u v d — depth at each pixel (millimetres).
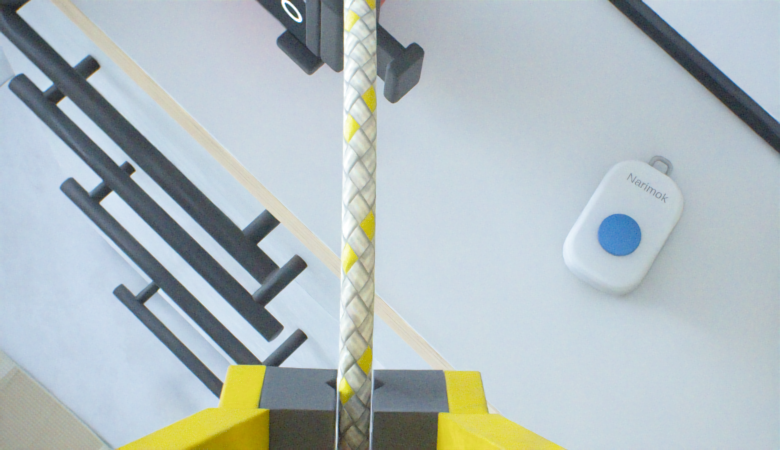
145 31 555
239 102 550
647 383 535
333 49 460
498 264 542
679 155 564
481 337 533
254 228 618
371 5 189
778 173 566
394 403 174
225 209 784
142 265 883
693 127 568
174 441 157
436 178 550
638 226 536
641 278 535
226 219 618
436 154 553
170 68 551
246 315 717
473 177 552
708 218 557
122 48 552
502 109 561
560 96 566
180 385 1297
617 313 542
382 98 557
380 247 539
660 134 566
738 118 572
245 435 166
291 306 850
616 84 570
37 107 737
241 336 1097
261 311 717
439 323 533
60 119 735
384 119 555
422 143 553
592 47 574
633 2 574
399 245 540
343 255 177
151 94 568
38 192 1336
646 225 540
